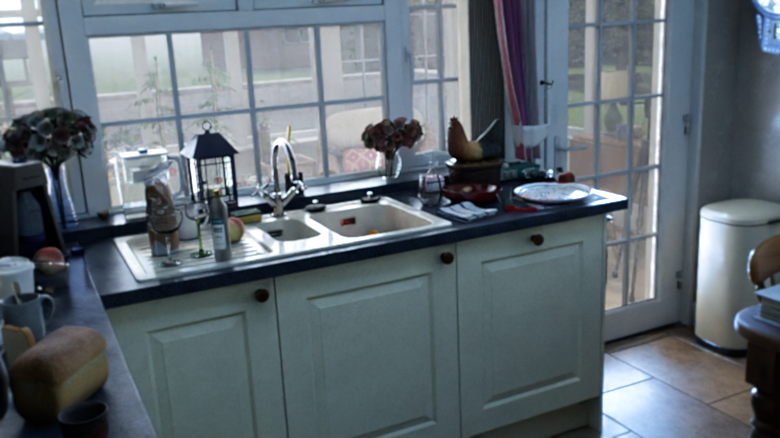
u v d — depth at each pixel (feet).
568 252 8.869
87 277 7.023
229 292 7.124
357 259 7.539
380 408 8.131
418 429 8.407
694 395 10.472
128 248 7.813
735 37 11.943
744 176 12.276
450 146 9.503
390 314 7.952
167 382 7.034
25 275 6.009
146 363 6.910
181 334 7.016
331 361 7.753
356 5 9.865
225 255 7.274
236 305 7.181
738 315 6.712
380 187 9.714
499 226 8.221
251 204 9.010
